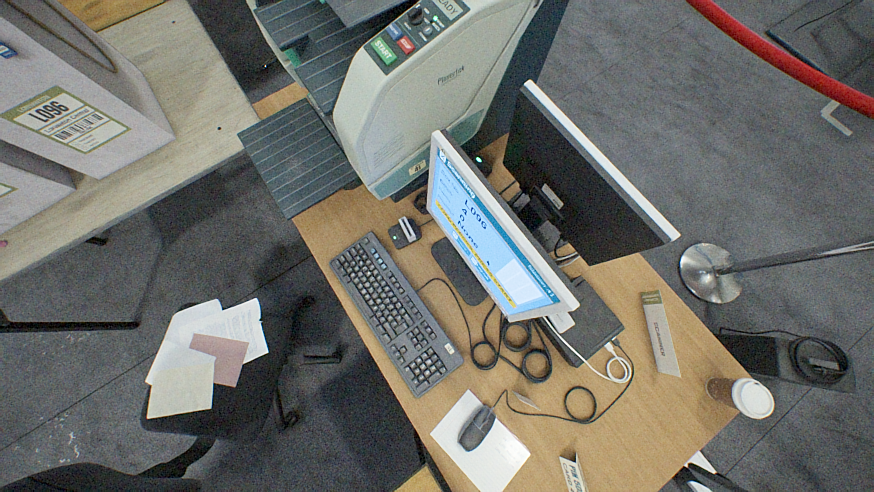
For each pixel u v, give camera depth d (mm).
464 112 674
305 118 870
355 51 612
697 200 1686
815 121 1831
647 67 1952
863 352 1456
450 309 815
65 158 794
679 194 1696
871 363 1442
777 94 1888
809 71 873
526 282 522
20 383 1431
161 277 1573
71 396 1414
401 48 459
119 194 873
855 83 1910
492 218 498
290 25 629
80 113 737
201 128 936
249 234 1638
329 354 1462
